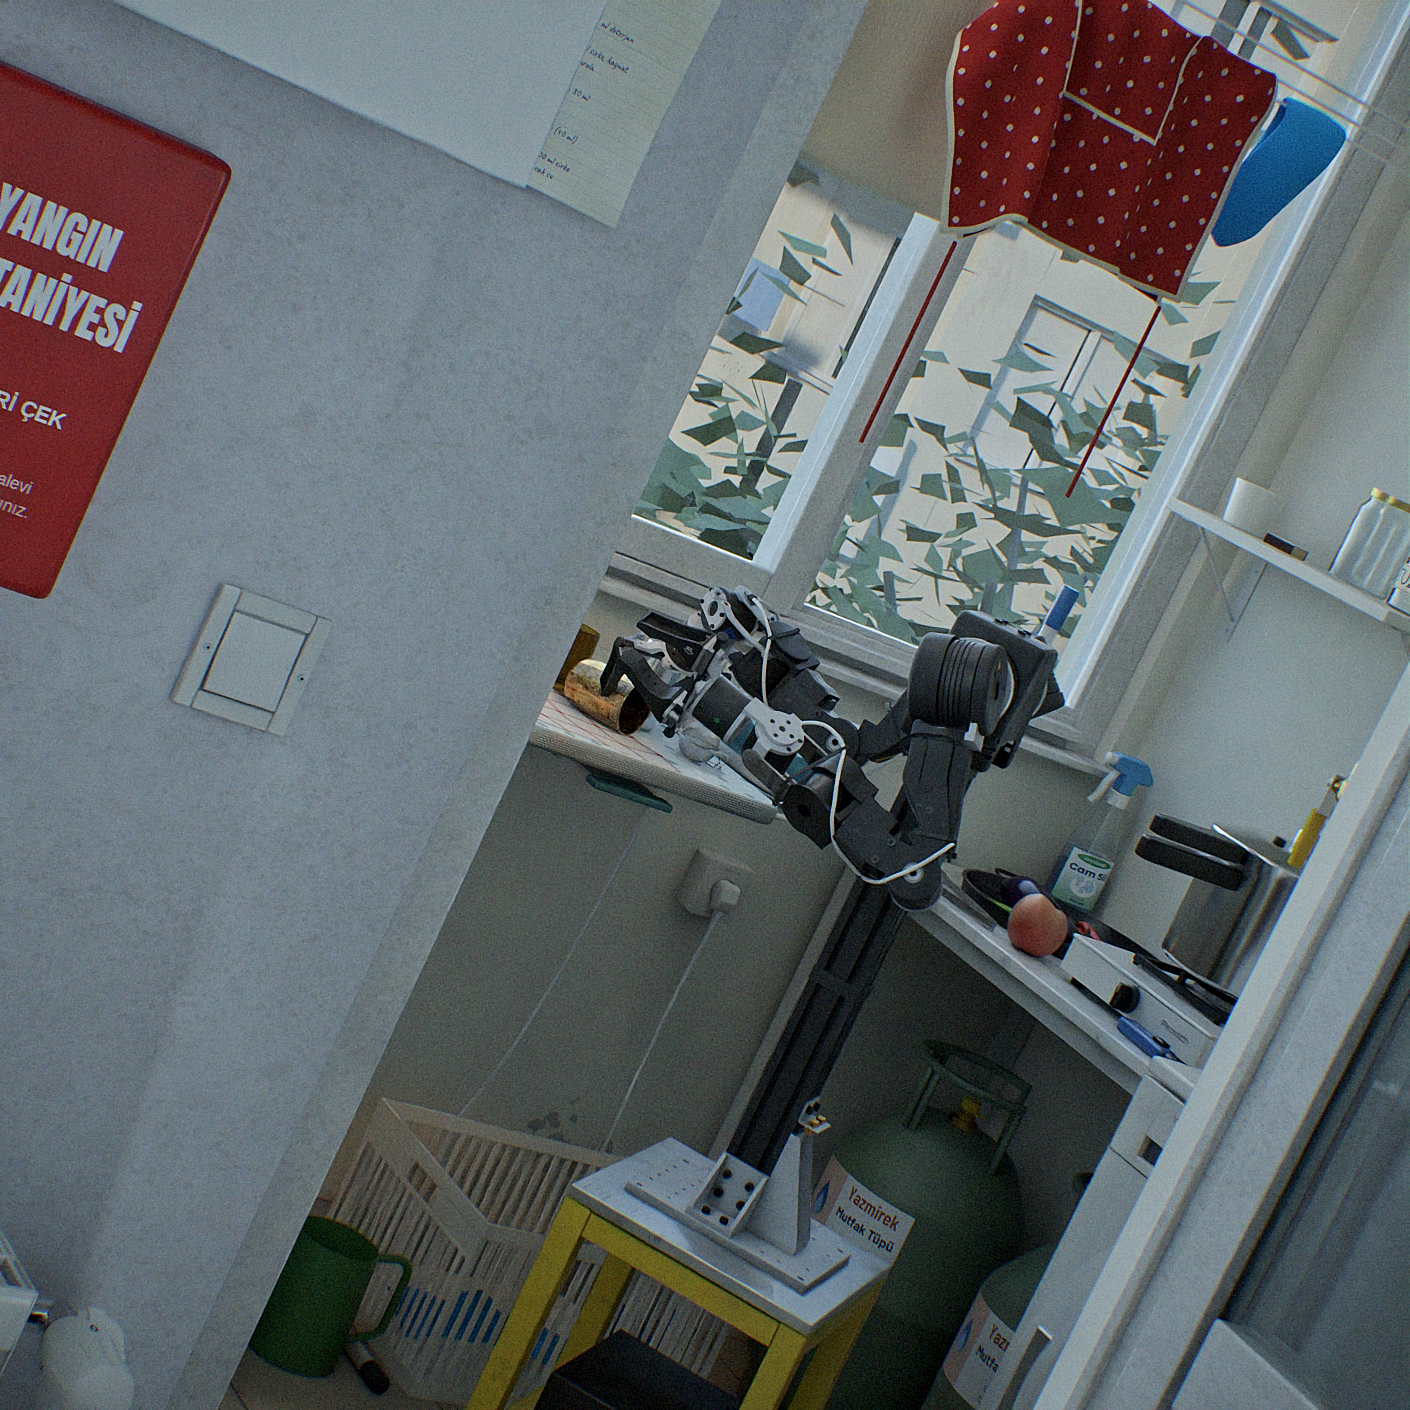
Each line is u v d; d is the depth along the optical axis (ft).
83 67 6.327
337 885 7.235
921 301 14.532
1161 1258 9.247
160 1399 7.499
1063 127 12.728
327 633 6.971
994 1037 16.278
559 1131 15.228
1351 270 15.611
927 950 15.879
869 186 13.152
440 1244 14.894
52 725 6.781
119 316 6.388
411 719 7.174
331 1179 14.728
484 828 7.480
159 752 6.917
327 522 6.910
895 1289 14.835
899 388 14.770
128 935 7.037
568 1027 15.042
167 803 6.968
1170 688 16.004
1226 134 13.089
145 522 6.718
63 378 6.381
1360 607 14.205
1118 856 15.958
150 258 6.377
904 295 14.491
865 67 12.947
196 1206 7.360
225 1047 7.249
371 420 6.874
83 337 6.369
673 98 6.935
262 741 7.022
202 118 6.472
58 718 6.782
